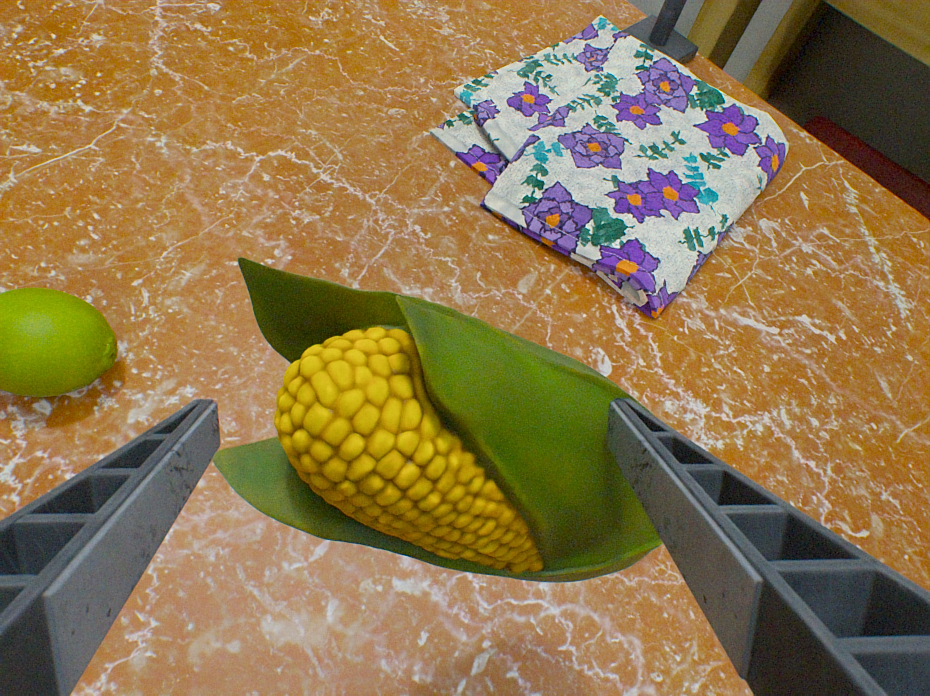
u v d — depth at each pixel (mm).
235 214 467
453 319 147
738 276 515
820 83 1221
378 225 483
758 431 446
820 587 91
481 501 139
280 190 485
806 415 459
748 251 530
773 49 1154
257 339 421
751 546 96
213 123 507
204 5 574
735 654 95
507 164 524
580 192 491
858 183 595
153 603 337
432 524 140
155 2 566
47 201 448
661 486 124
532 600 367
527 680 347
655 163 517
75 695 312
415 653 344
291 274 137
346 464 127
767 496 111
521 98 552
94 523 98
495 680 344
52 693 85
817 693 77
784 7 1193
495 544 150
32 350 336
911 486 444
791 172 588
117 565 101
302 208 480
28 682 80
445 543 147
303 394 126
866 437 458
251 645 334
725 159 531
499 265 482
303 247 463
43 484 357
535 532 150
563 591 372
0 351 333
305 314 143
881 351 499
